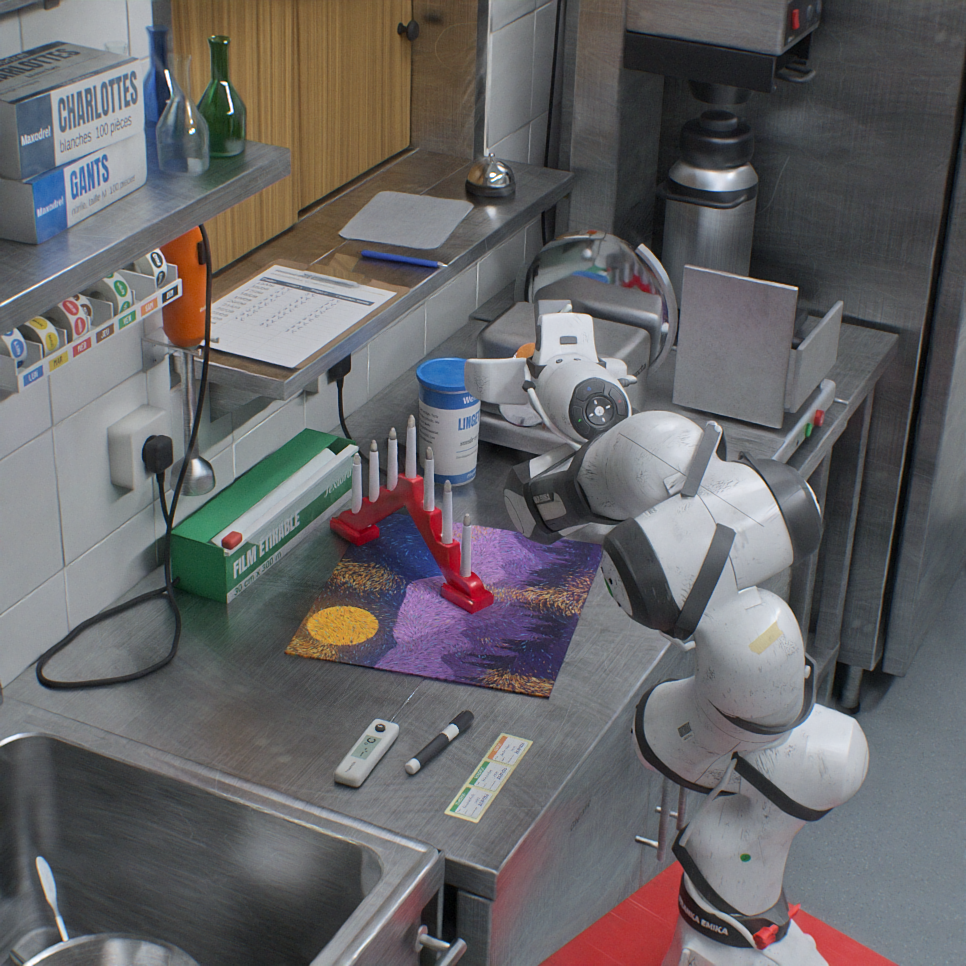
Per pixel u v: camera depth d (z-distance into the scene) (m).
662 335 3.015
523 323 2.986
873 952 2.326
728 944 2.170
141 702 2.423
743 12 3.114
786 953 2.182
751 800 2.103
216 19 2.742
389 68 3.296
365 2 3.167
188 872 2.292
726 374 2.992
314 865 2.195
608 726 2.414
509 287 3.627
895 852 3.562
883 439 3.622
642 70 3.233
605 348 2.915
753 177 3.341
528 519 2.215
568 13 3.551
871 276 3.499
